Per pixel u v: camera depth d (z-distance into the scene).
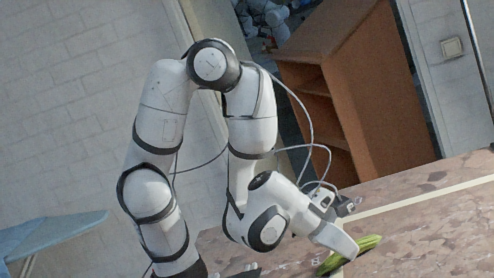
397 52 3.453
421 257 1.562
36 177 2.951
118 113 2.806
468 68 2.577
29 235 2.780
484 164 1.897
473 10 2.504
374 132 3.473
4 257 2.627
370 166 3.493
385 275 1.546
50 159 2.914
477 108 2.623
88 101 2.804
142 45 2.696
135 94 2.769
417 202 1.830
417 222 1.725
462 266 1.465
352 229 1.822
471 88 2.600
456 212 1.699
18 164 2.940
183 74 1.469
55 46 2.741
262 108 1.469
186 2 2.744
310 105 3.964
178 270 1.532
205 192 2.879
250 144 1.479
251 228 1.500
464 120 2.645
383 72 3.441
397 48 3.450
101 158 2.884
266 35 5.769
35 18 2.711
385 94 3.464
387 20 3.406
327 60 3.317
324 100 3.993
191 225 2.940
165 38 2.676
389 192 1.955
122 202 1.447
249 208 1.525
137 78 2.745
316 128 3.957
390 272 1.550
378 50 3.412
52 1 2.680
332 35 3.420
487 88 1.900
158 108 1.456
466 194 1.769
